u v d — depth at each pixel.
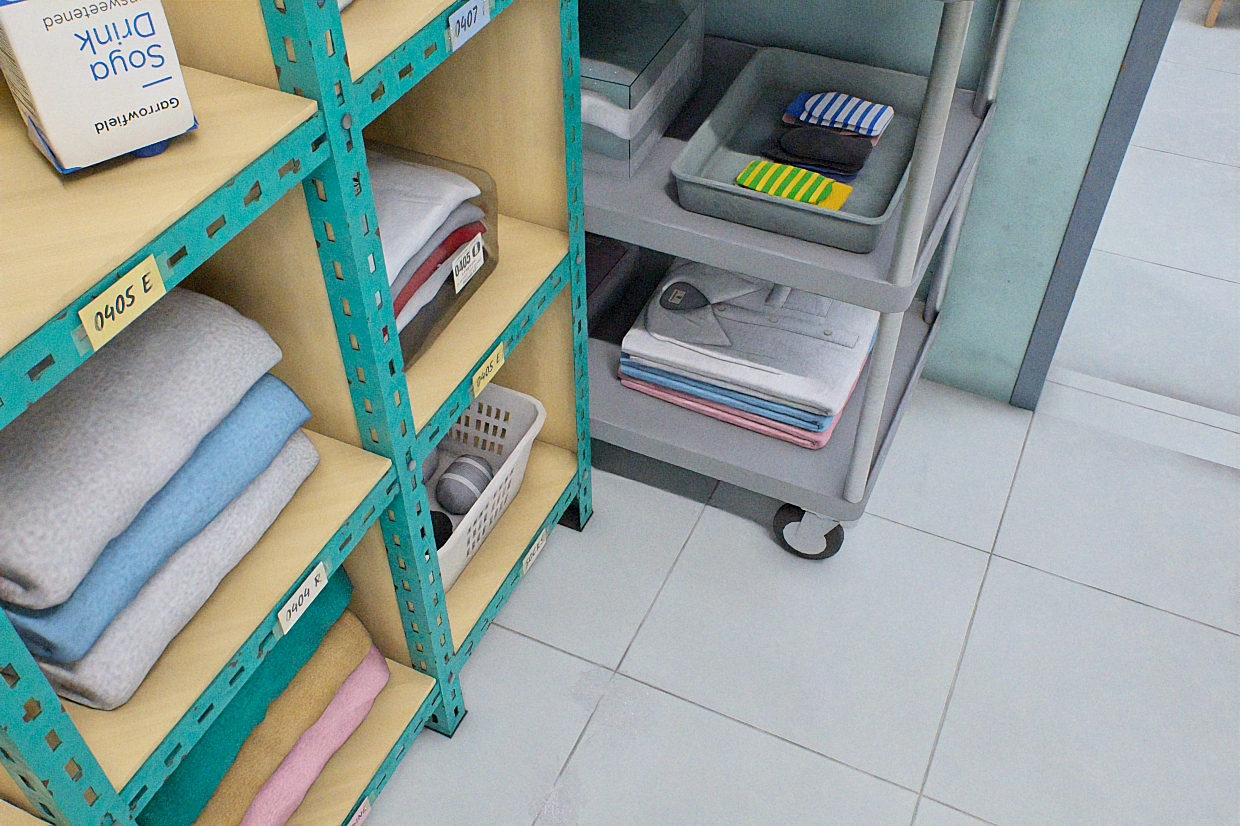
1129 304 2.037
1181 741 1.432
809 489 1.493
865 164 1.433
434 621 1.277
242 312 1.035
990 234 1.676
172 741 0.890
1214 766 1.409
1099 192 1.561
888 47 1.560
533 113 1.248
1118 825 1.354
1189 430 1.815
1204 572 1.617
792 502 1.523
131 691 0.885
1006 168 1.600
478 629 1.413
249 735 1.118
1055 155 1.559
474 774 1.395
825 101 1.486
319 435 1.102
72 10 0.677
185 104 0.752
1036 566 1.623
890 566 1.622
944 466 1.759
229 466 0.921
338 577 1.184
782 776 1.395
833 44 1.590
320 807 1.228
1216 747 1.427
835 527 1.565
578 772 1.397
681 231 1.306
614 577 1.606
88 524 0.794
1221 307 2.031
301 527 1.021
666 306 1.658
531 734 1.433
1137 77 1.445
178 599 0.908
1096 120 1.506
